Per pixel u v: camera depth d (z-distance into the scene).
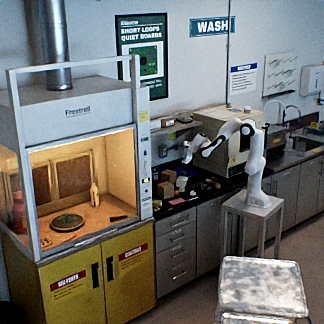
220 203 3.893
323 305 3.754
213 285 4.042
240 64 4.536
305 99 5.448
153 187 3.887
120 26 3.523
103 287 3.252
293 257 4.442
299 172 4.586
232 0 4.228
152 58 3.805
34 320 3.169
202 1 3.996
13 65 3.072
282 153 4.544
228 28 4.286
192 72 4.146
